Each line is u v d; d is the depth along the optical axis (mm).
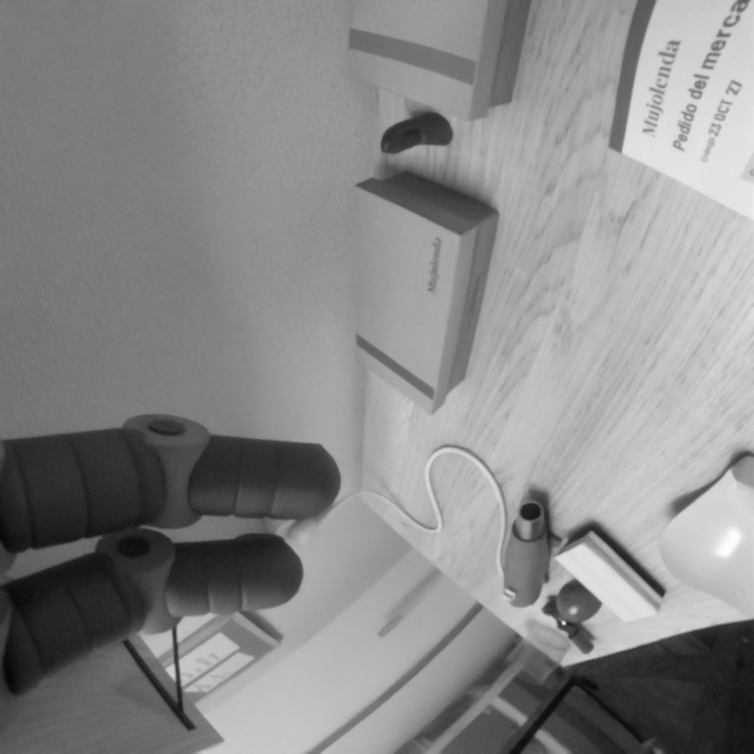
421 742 1185
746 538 262
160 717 392
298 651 1553
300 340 484
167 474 66
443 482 600
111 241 266
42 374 275
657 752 347
